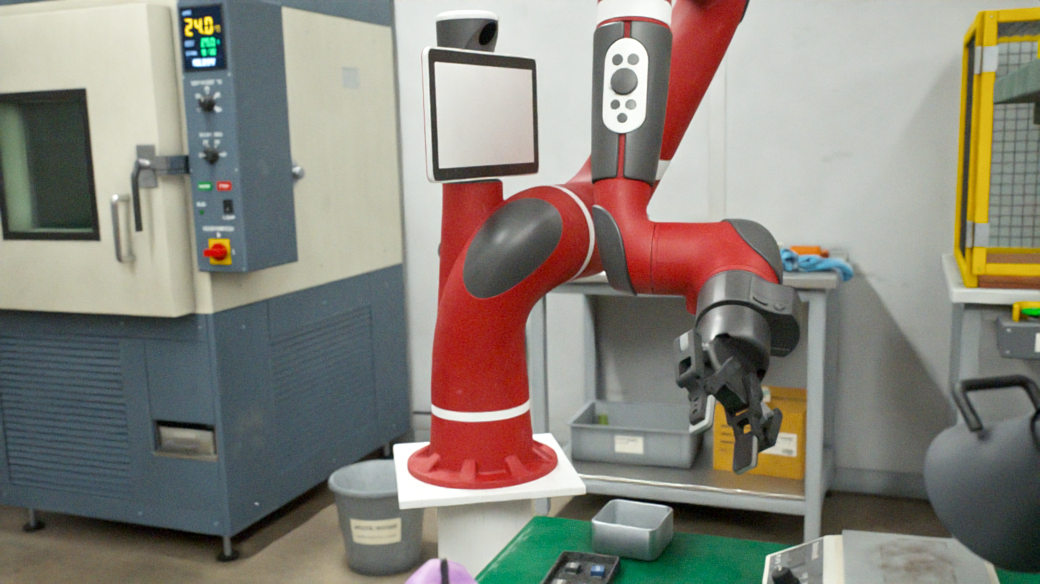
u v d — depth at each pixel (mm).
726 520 3062
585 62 3362
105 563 2876
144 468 2859
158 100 2530
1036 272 2281
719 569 966
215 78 2492
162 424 2862
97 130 2598
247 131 2537
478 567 1341
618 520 1065
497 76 1304
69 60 2593
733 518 3076
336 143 3232
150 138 2540
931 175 3029
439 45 1273
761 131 3190
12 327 2956
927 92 2995
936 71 2977
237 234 2546
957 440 652
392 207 3599
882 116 3052
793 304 1012
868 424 3220
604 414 3288
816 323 2651
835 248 3167
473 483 1281
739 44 3170
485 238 1247
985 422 653
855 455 3251
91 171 2624
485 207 1289
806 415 2912
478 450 1308
